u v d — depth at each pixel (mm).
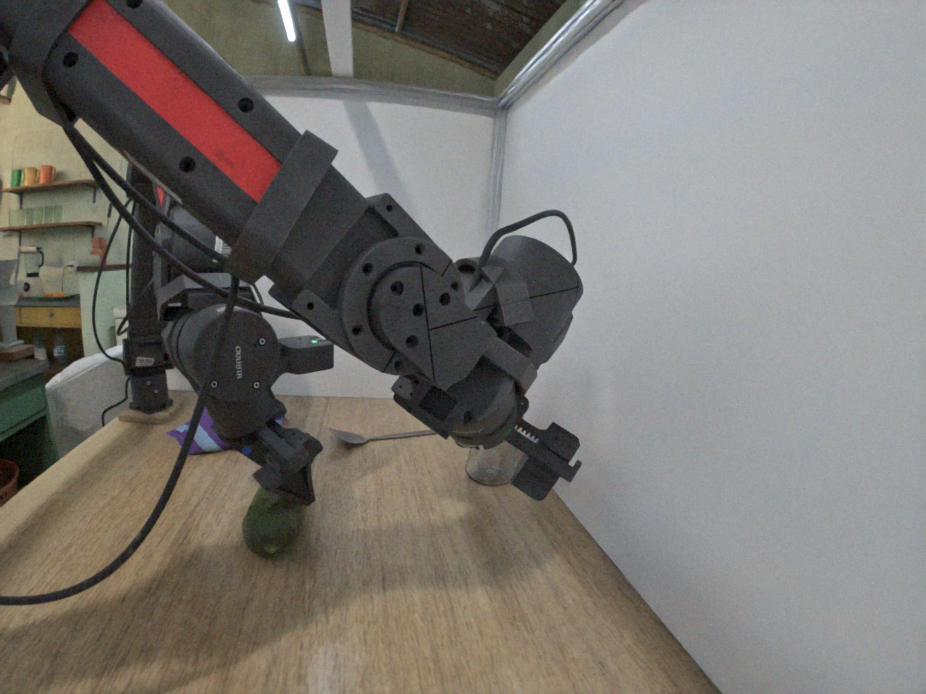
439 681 220
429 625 269
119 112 100
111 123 100
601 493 380
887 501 123
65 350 2219
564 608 290
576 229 451
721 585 219
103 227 2394
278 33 2372
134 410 549
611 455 370
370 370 762
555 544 376
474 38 2428
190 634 221
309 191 141
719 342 248
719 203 244
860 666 108
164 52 102
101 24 86
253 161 131
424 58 2638
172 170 116
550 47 456
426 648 247
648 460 316
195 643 215
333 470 491
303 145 137
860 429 144
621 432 357
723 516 230
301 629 250
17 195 2128
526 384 221
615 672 224
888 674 90
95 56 89
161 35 99
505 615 283
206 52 110
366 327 165
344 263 161
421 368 175
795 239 186
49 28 73
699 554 245
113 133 103
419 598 297
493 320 218
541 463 305
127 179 397
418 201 713
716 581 224
